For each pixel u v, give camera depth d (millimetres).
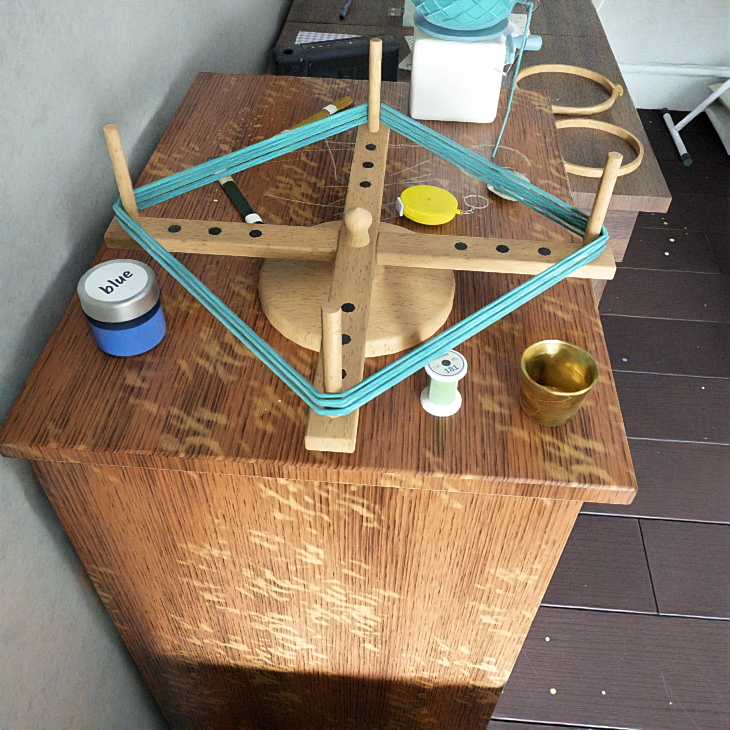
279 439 452
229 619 651
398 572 565
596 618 1335
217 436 453
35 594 572
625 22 2577
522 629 619
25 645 560
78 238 605
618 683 1253
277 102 771
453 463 442
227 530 540
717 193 2364
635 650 1294
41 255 545
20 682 556
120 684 779
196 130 726
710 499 1524
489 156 700
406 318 511
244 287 555
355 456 444
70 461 456
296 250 517
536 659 1280
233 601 624
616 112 1115
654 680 1257
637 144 1027
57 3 541
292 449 447
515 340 519
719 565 1415
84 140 603
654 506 1509
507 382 490
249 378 488
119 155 484
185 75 859
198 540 554
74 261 601
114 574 606
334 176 669
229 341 513
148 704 882
